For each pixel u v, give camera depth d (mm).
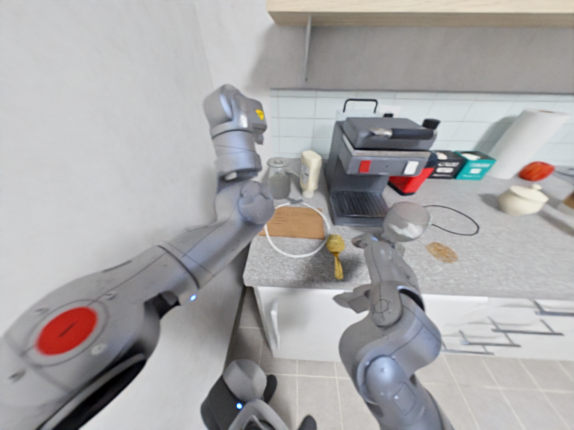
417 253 439
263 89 683
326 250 444
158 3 404
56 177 241
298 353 853
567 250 451
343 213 482
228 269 923
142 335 133
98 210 295
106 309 123
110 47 305
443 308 447
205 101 239
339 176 538
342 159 449
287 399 872
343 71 636
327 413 839
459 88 654
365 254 276
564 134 735
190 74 535
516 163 674
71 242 260
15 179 206
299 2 379
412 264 416
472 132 746
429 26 547
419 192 639
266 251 440
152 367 426
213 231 199
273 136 793
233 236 214
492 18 429
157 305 191
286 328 609
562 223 525
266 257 427
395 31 565
